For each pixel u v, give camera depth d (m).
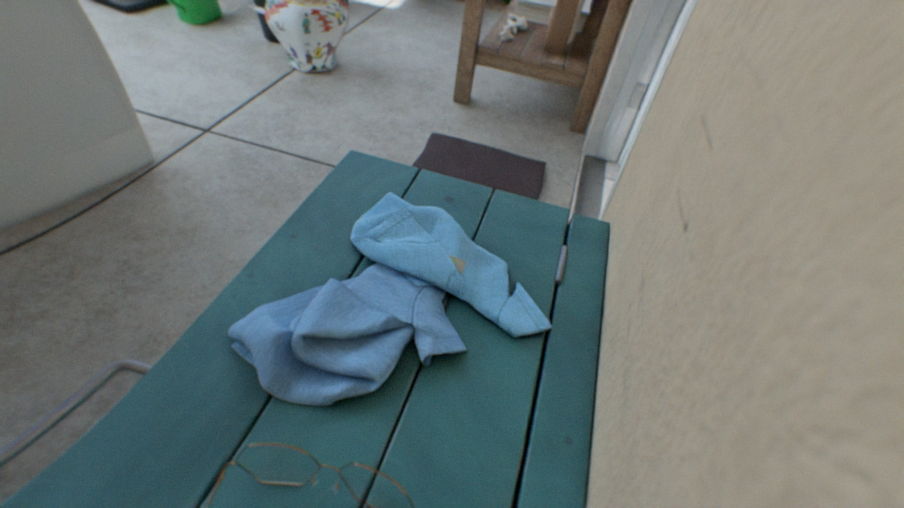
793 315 0.203
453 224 0.601
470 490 0.409
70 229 1.206
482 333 0.530
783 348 0.203
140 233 1.223
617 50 1.528
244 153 1.521
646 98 1.535
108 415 0.422
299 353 0.457
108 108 1.270
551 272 0.613
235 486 0.391
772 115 0.281
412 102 1.900
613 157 1.743
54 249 1.156
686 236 0.362
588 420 0.470
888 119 0.195
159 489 0.385
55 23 1.143
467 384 0.482
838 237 0.193
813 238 0.207
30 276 1.096
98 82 1.233
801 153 0.237
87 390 0.443
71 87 1.191
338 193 0.677
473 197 0.708
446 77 2.101
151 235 1.222
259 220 1.309
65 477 0.389
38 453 0.849
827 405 0.173
